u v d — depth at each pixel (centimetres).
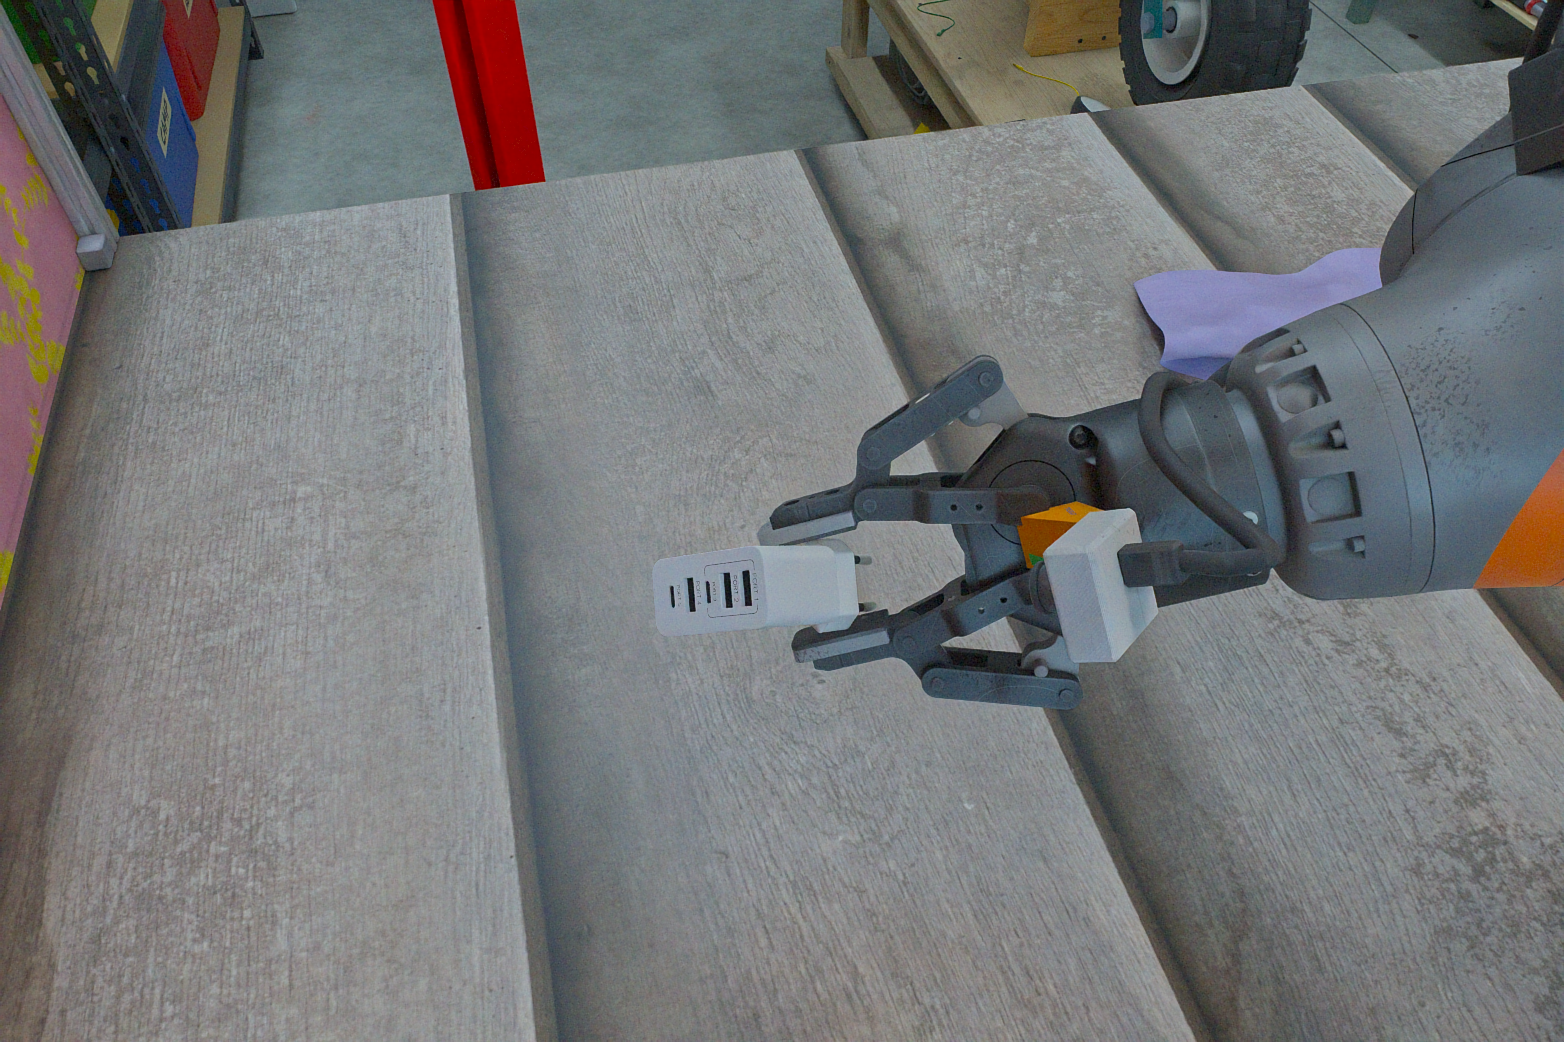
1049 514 39.2
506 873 52.9
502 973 50.0
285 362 76.1
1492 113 97.9
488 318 79.2
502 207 87.9
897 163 92.2
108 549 65.5
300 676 59.9
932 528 66.9
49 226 77.8
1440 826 54.7
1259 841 54.2
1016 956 50.6
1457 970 50.2
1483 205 37.9
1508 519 34.8
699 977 49.9
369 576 64.3
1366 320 36.8
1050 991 49.6
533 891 52.4
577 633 61.8
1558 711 58.9
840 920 51.6
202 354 76.6
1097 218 87.4
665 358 76.5
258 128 267.6
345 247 84.5
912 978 49.9
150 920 51.4
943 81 203.5
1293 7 150.6
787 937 51.1
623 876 52.9
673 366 76.0
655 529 66.7
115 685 59.5
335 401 73.6
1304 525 36.7
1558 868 53.4
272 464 70.0
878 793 55.7
